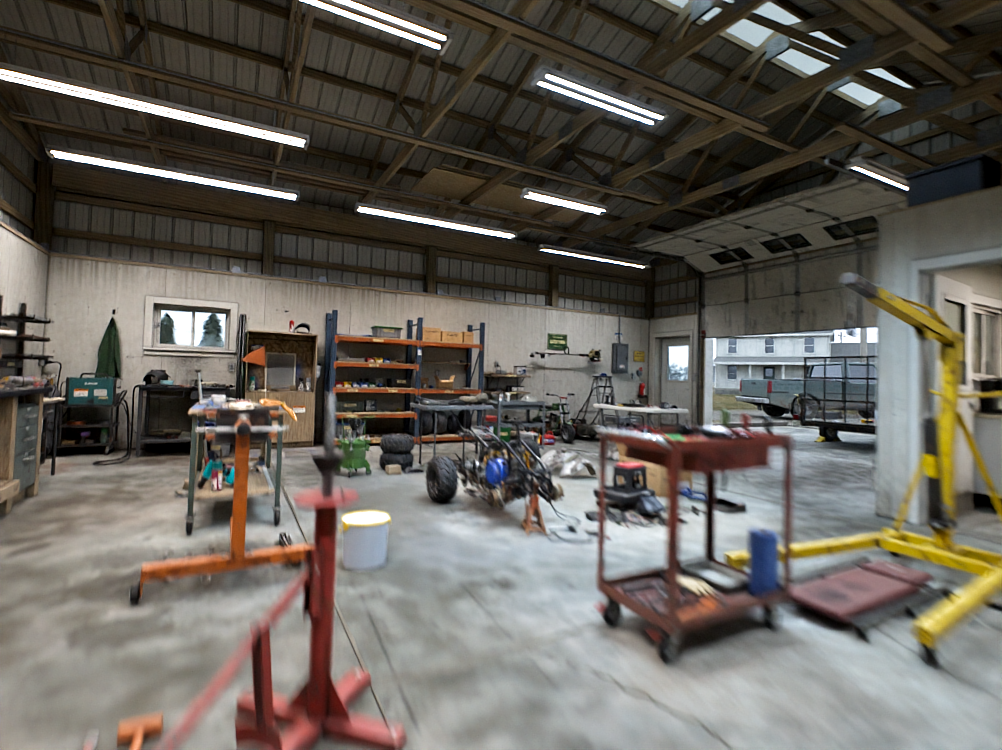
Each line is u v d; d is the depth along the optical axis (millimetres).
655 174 8382
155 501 4090
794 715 1660
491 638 2094
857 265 7280
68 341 6342
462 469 4501
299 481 4990
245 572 2705
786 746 1516
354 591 2508
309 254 7892
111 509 3825
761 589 2227
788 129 7830
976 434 4643
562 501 4479
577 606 2413
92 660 1857
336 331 7333
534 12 5526
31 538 3138
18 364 5386
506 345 9323
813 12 5669
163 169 5597
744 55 6411
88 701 1630
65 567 2703
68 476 4918
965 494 4425
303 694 1557
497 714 1623
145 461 5817
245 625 2144
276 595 2439
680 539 3490
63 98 5700
